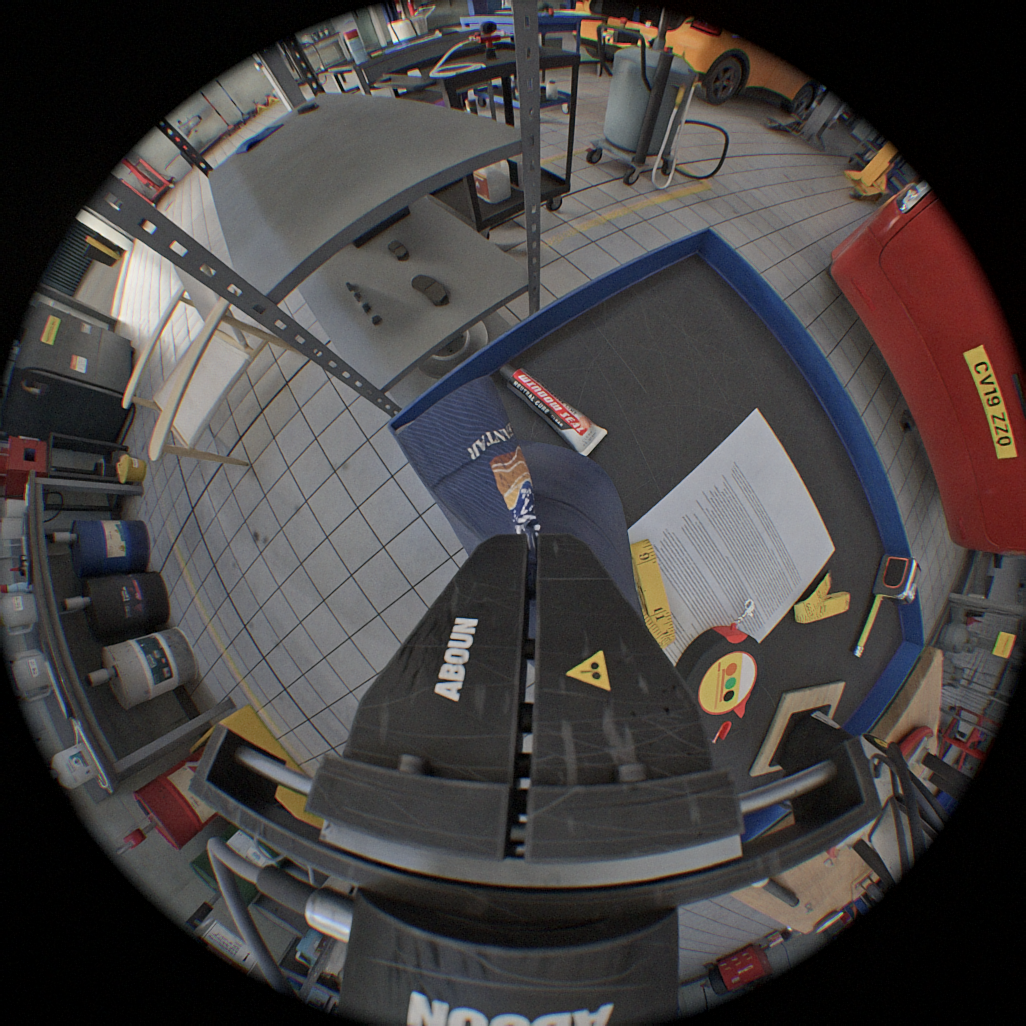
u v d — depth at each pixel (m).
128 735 0.676
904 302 0.469
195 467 1.271
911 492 1.003
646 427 0.290
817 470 0.275
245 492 1.236
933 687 0.200
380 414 1.191
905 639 0.252
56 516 0.710
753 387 0.282
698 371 0.286
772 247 1.075
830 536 0.273
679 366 0.288
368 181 0.270
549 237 1.157
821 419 0.274
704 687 0.252
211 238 1.349
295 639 1.211
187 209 1.462
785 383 0.278
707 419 0.286
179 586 1.278
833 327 1.052
